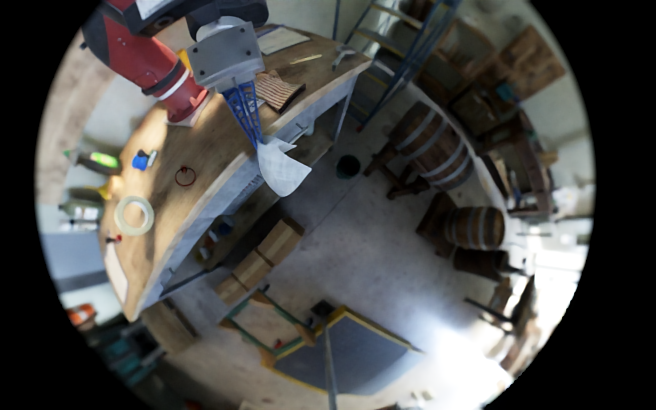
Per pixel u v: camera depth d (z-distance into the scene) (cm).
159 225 23.5
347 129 130.3
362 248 107.0
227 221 85.2
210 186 26.4
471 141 136.7
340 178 117.0
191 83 25.1
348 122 132.2
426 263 102.2
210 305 88.7
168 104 23.5
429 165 59.4
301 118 40.9
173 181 26.3
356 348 75.9
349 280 100.7
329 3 51.3
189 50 7.4
